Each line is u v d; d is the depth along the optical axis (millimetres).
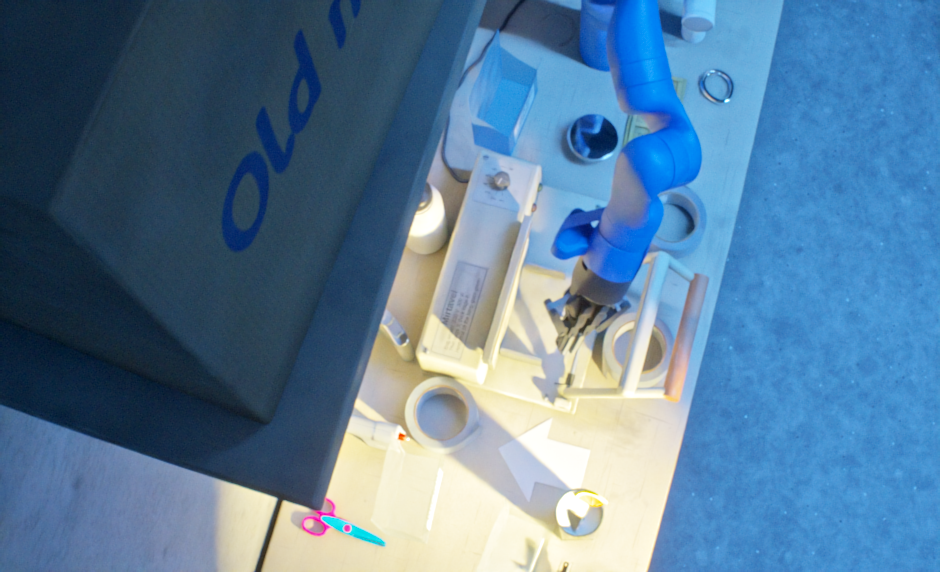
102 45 359
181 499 1513
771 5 2147
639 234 1534
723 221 2042
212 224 470
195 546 1613
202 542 1639
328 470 634
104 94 355
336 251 648
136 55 364
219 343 519
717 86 2109
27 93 357
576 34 2152
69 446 1149
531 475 1947
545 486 1942
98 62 358
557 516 1796
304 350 643
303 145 543
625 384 1824
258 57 459
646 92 1451
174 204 429
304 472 625
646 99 1452
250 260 524
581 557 1908
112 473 1272
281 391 631
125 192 388
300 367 641
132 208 397
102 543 1287
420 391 1949
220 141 451
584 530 1788
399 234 658
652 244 1996
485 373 1955
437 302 1925
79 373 647
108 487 1270
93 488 1230
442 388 1960
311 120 542
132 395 642
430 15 673
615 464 1944
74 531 1205
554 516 1928
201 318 490
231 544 1779
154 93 385
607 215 1547
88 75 357
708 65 2121
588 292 1609
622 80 1460
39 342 653
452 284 1931
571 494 1804
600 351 1995
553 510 1931
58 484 1143
